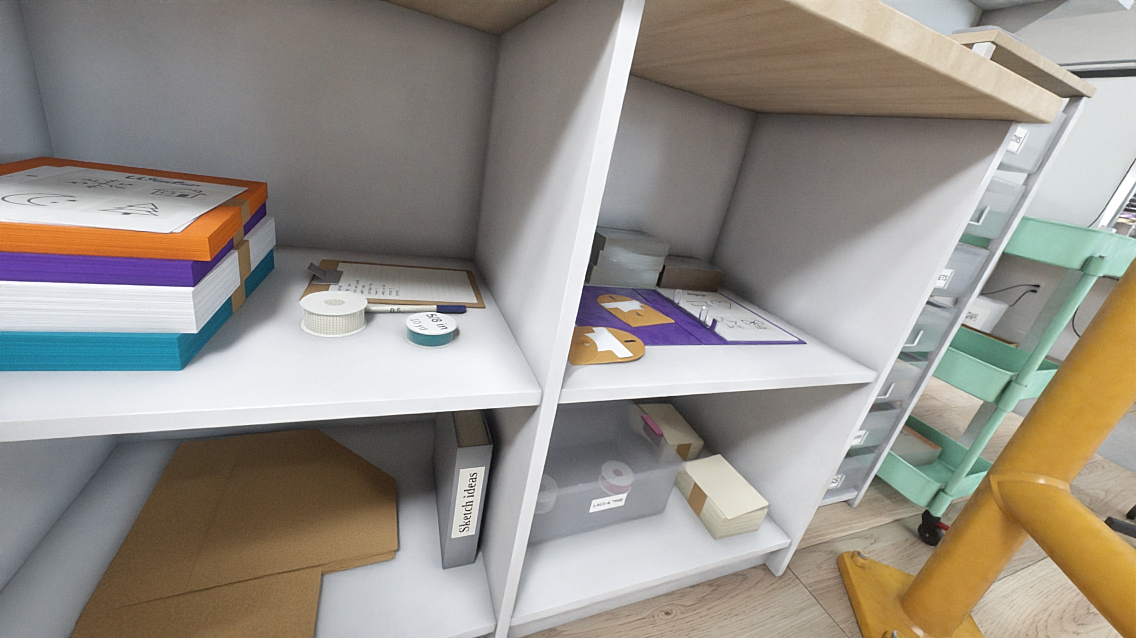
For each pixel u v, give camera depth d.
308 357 0.428
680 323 0.720
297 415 0.366
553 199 0.446
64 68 0.540
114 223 0.346
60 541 0.575
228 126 0.621
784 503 0.845
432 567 0.640
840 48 0.423
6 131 0.495
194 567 0.561
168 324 0.363
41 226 0.319
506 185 0.624
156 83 0.576
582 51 0.392
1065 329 2.874
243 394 0.361
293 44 0.611
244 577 0.561
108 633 0.485
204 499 0.654
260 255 0.543
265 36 0.597
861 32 0.379
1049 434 0.631
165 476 0.681
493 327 0.573
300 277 0.601
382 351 0.465
